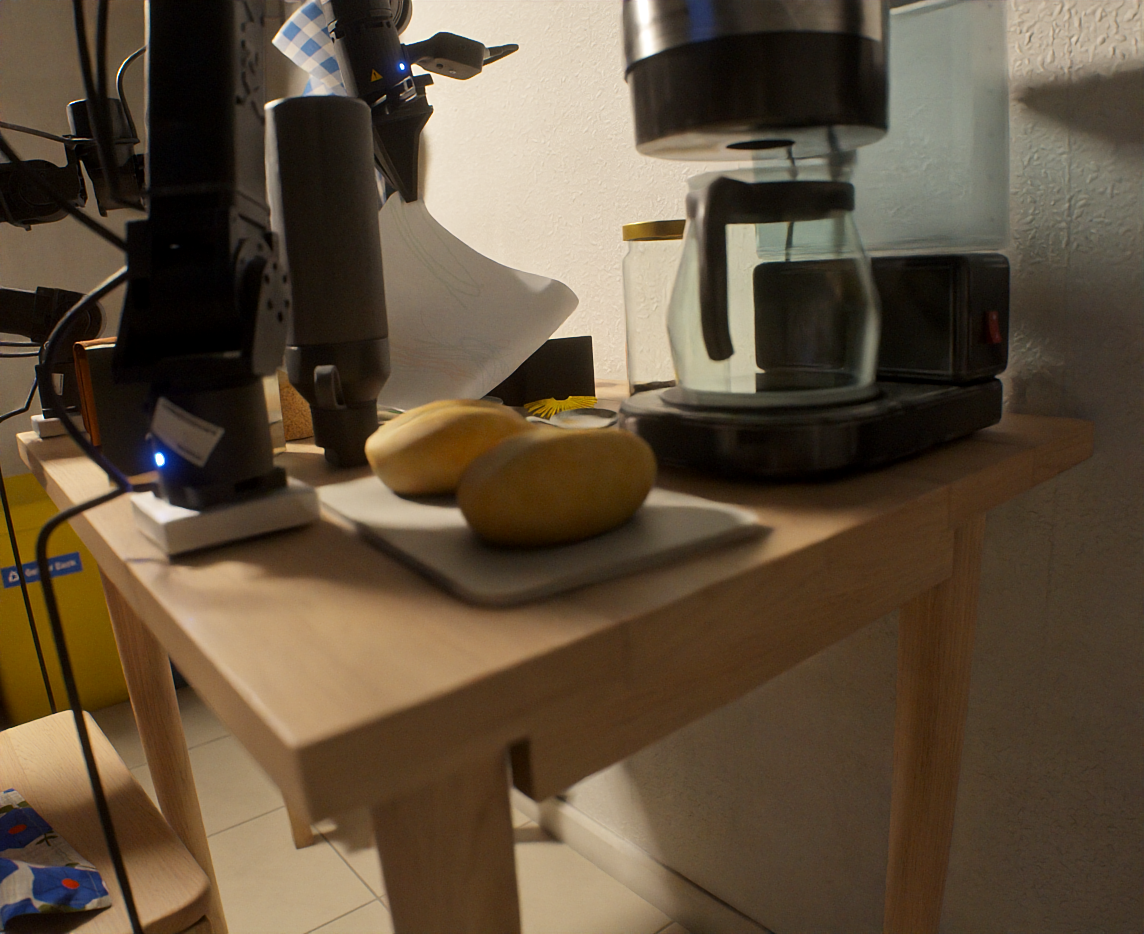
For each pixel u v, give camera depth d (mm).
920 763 633
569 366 827
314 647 282
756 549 355
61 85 1795
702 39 423
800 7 408
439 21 1155
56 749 773
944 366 527
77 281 1884
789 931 954
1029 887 702
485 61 768
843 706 836
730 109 430
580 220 1007
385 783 237
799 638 461
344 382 551
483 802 327
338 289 536
